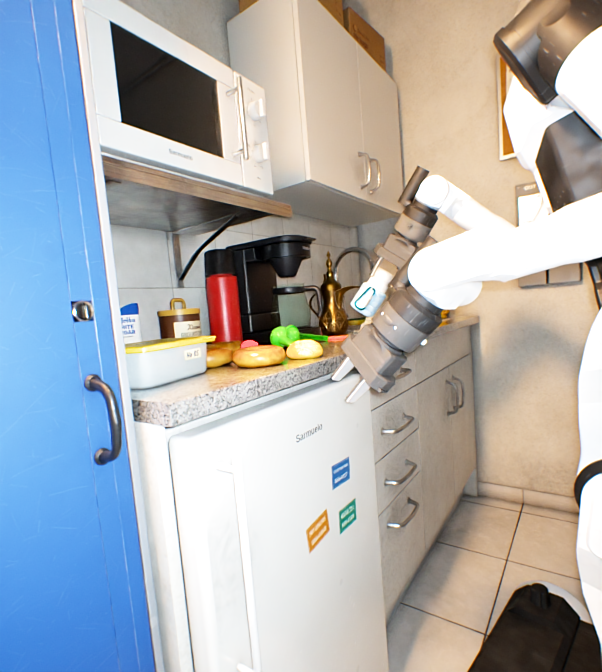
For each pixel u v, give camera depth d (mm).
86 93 478
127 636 511
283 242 1227
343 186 1503
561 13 507
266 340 1273
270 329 1394
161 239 1205
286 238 1202
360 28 1711
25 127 425
